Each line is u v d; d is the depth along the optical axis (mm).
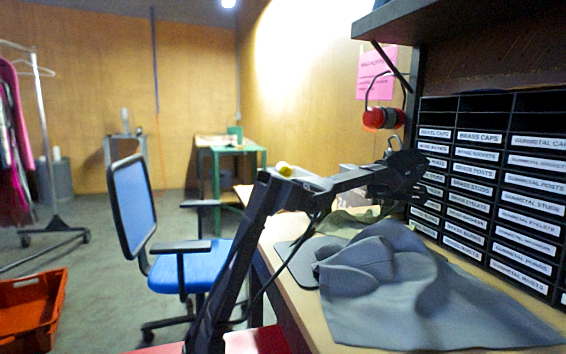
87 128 4032
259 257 781
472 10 640
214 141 3448
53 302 1847
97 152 4126
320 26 1724
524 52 684
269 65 2789
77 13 3760
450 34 826
